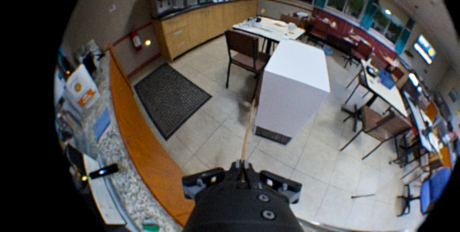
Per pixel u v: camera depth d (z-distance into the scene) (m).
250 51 1.164
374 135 0.940
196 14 1.846
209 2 1.936
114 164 0.151
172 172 0.592
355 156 1.193
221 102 1.549
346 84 2.168
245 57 1.460
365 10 2.253
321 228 0.392
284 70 0.692
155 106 1.338
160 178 0.372
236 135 1.289
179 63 1.996
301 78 0.665
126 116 0.515
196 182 0.096
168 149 1.036
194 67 1.951
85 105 0.209
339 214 0.721
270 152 1.206
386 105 1.956
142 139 0.555
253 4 3.061
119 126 0.337
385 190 0.779
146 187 0.213
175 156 1.009
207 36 2.410
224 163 1.072
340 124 1.515
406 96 1.141
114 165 0.149
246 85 1.796
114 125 0.277
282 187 0.107
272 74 0.678
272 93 0.779
